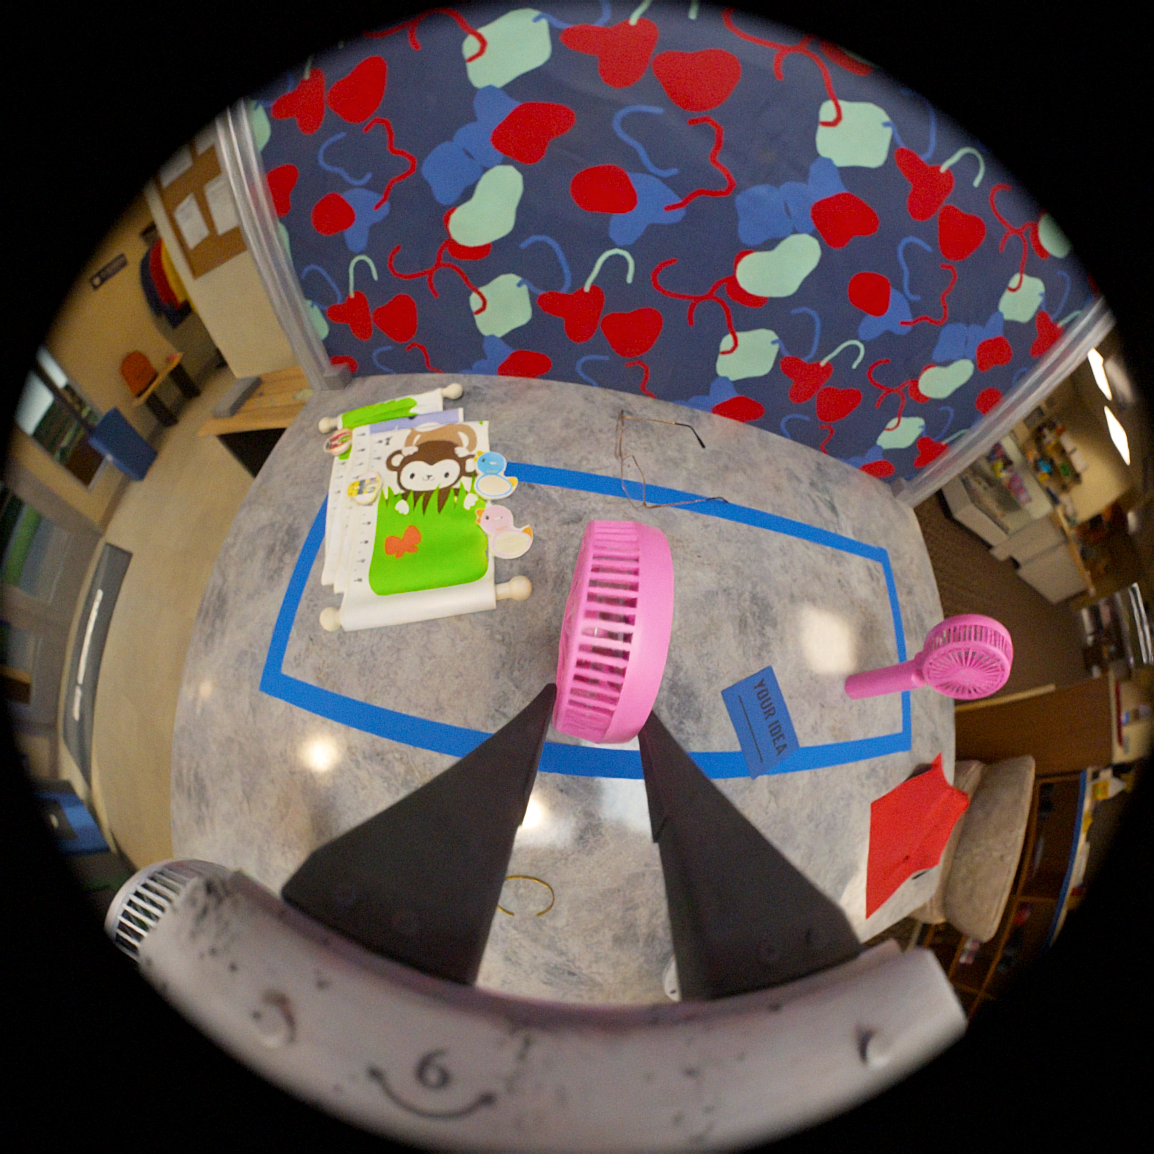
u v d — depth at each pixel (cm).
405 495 36.1
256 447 103.5
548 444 42.5
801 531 42.7
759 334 34.5
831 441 48.2
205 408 134.2
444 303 34.7
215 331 61.2
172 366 98.1
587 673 11.0
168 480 108.2
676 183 18.3
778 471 46.8
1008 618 154.2
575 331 39.4
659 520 39.9
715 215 21.0
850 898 22.9
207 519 104.3
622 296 33.5
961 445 34.5
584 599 11.2
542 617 33.9
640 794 28.3
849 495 48.2
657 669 10.9
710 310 33.1
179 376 113.4
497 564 35.4
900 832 25.4
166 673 73.6
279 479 36.3
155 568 88.3
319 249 22.0
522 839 25.4
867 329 27.3
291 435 39.5
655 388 47.2
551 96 9.2
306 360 37.4
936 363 25.8
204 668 24.9
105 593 70.5
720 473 44.4
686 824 6.7
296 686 27.3
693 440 46.3
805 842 26.7
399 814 5.4
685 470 43.7
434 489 36.9
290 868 18.9
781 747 30.9
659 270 29.3
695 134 12.1
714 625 35.7
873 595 40.7
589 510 39.3
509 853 5.8
